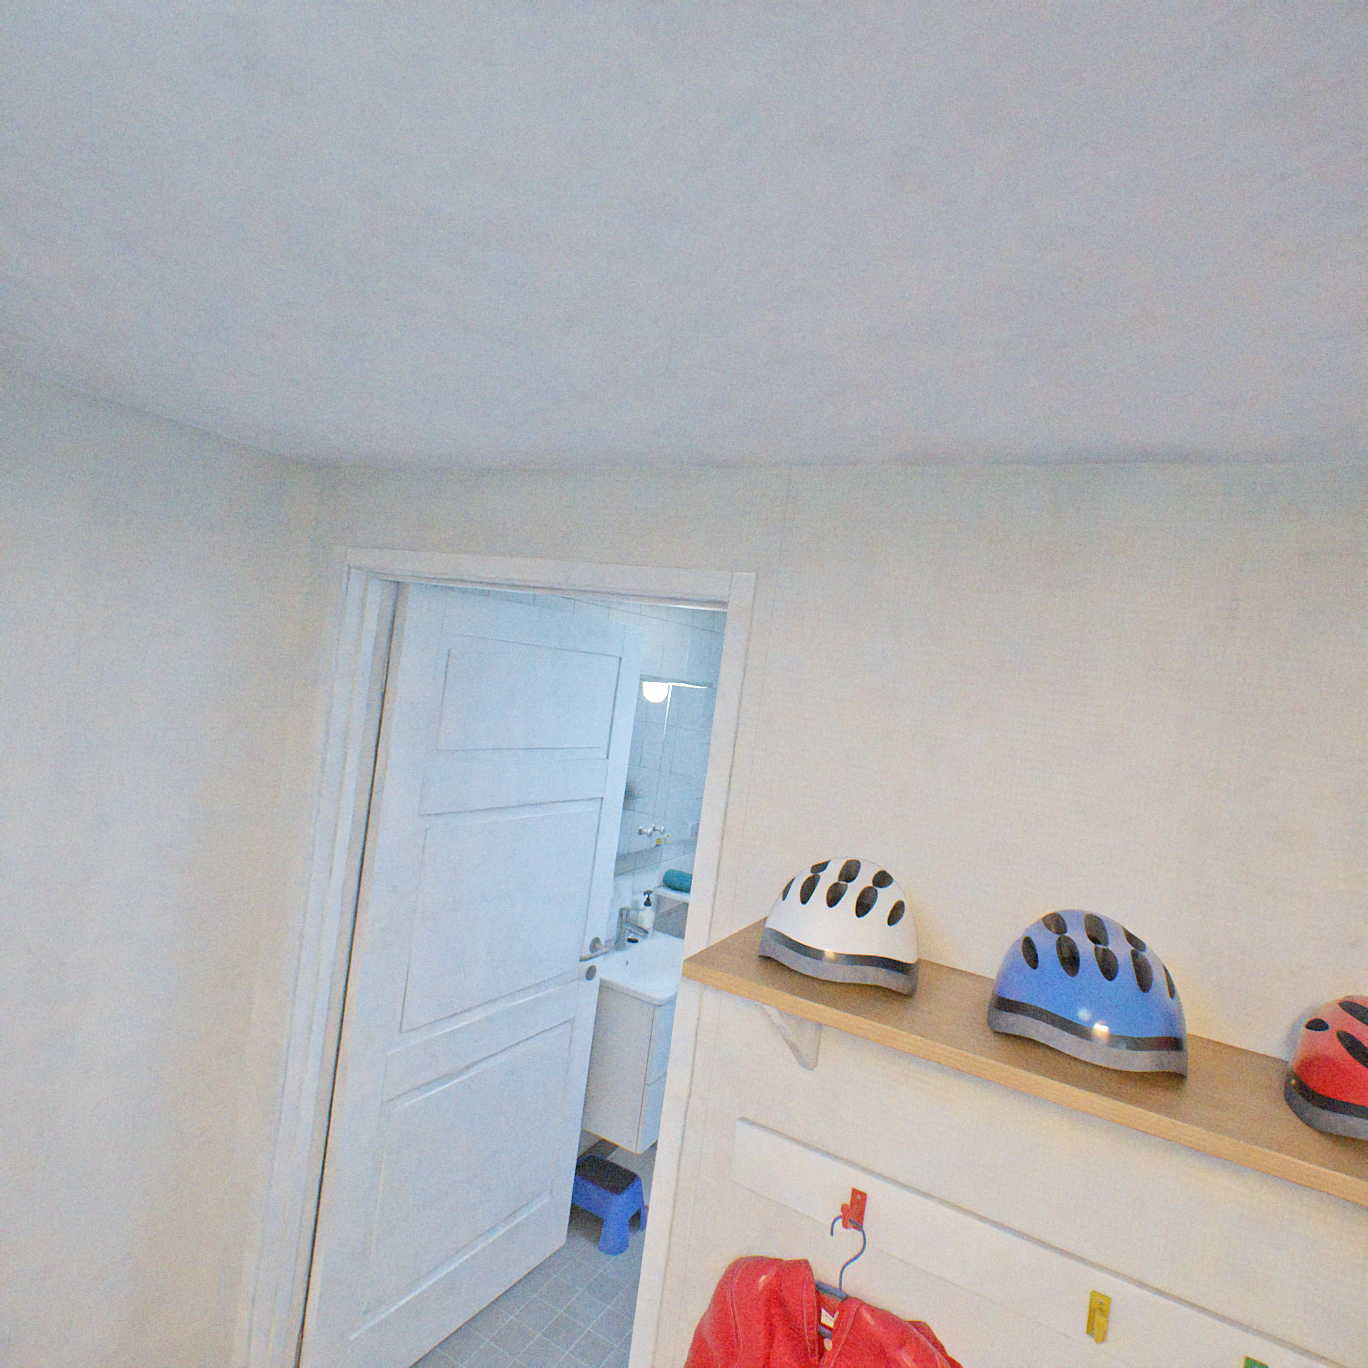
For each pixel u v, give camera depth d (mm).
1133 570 1038
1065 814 1057
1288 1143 735
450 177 599
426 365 1023
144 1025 1600
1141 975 851
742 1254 1229
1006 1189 1063
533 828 2266
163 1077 1644
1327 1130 752
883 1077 1146
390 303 844
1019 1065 826
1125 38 402
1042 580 1088
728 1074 1257
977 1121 1084
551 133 533
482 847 2109
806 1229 1185
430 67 486
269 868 1800
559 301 785
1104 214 542
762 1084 1230
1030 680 1087
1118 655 1040
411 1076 1988
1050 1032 815
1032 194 530
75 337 1104
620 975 2949
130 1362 1651
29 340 1146
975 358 790
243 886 1751
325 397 1231
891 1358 1020
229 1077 1772
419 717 1889
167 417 1509
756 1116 1232
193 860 1648
